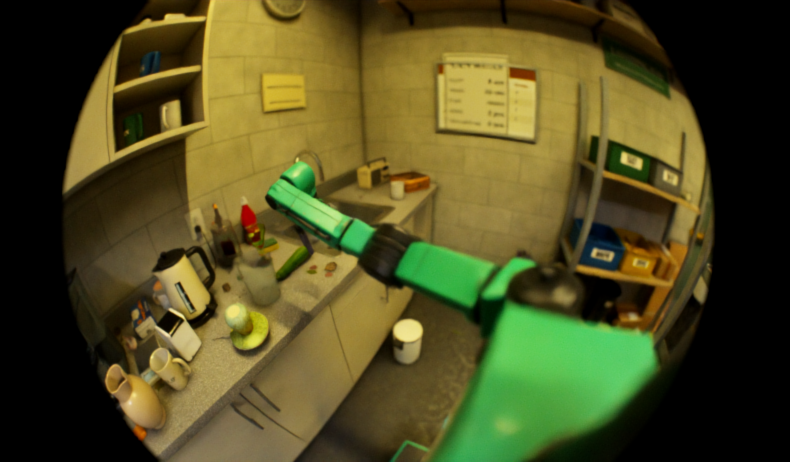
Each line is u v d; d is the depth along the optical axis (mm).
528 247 1547
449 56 1237
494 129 1331
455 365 1296
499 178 1464
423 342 1495
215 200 832
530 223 1474
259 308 622
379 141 1761
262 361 466
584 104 930
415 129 1594
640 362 65
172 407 242
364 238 397
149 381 259
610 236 1078
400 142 1689
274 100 977
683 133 440
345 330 910
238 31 641
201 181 749
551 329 123
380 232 373
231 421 376
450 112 1417
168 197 614
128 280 446
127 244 448
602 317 1108
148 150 455
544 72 1006
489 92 1238
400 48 1355
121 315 381
